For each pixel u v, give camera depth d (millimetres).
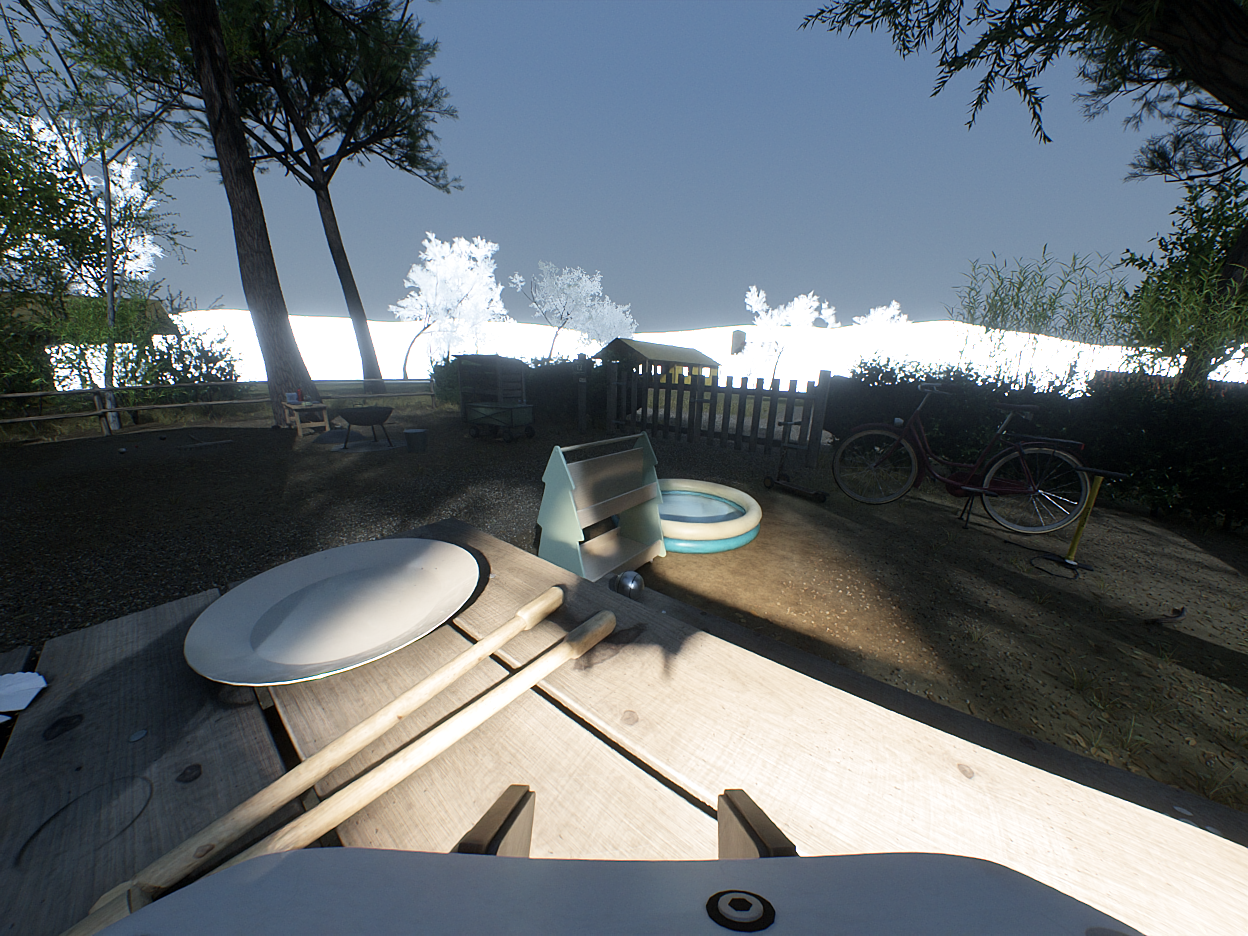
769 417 4434
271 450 4113
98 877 137
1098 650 1332
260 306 5392
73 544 1746
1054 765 492
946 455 3940
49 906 126
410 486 3042
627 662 315
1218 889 143
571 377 6887
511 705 266
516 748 234
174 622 313
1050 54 1170
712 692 287
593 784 215
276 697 252
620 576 891
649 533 2012
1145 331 6102
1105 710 972
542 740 241
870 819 196
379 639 316
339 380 7277
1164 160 7711
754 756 235
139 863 145
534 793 96
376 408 4566
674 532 2038
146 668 258
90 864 140
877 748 240
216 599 354
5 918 121
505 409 4962
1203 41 906
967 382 3722
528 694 277
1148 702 1034
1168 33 953
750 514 2238
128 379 5404
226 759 203
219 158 4507
